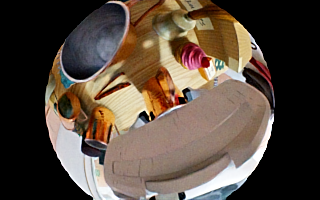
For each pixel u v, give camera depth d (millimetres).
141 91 180
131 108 209
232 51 50
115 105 183
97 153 133
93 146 122
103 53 88
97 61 80
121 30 69
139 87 171
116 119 221
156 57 132
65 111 59
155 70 153
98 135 114
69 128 81
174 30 75
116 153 57
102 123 139
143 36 94
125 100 183
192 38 110
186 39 112
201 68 149
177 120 57
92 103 150
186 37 108
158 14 56
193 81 204
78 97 115
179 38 103
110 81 135
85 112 156
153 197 145
